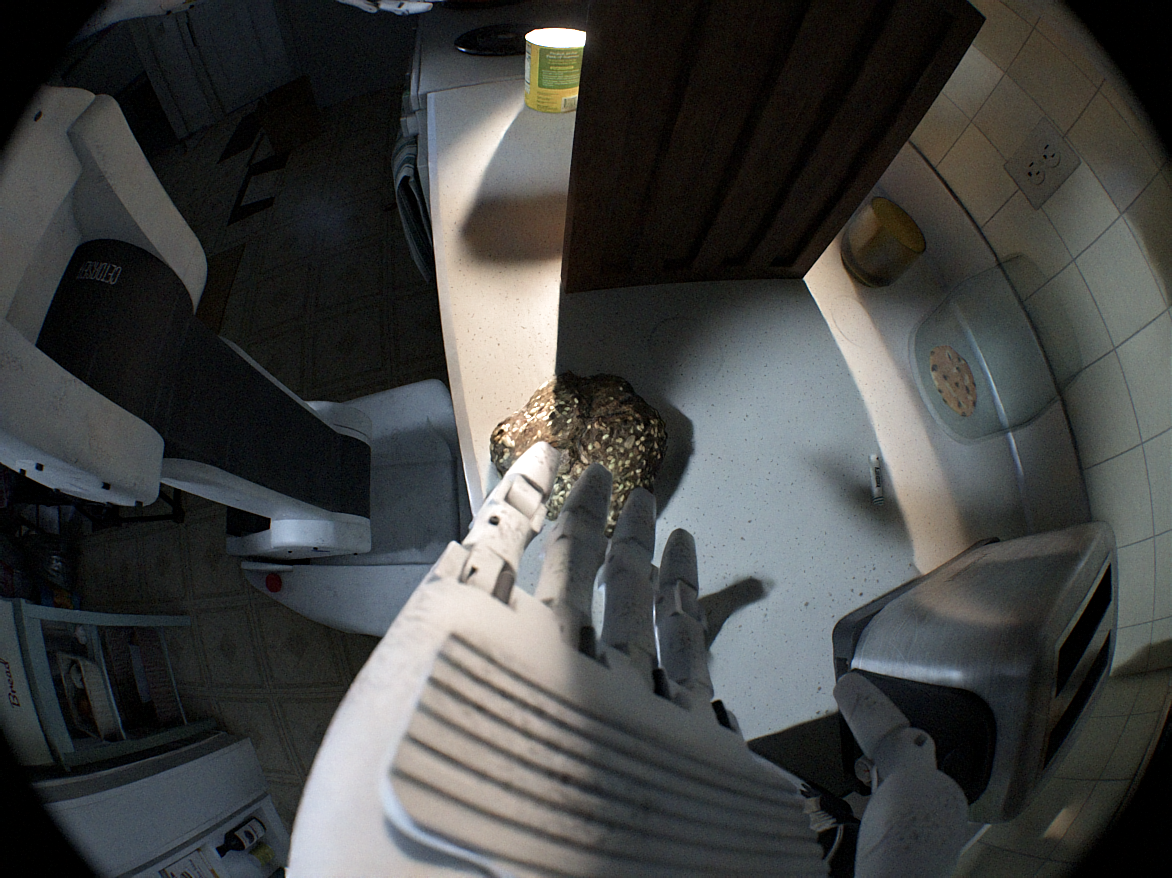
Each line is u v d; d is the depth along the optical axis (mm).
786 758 255
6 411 50
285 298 1330
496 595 74
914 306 403
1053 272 247
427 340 1326
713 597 290
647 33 139
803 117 202
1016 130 205
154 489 193
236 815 603
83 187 82
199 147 1651
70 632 465
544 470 127
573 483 268
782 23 133
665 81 177
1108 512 209
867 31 124
